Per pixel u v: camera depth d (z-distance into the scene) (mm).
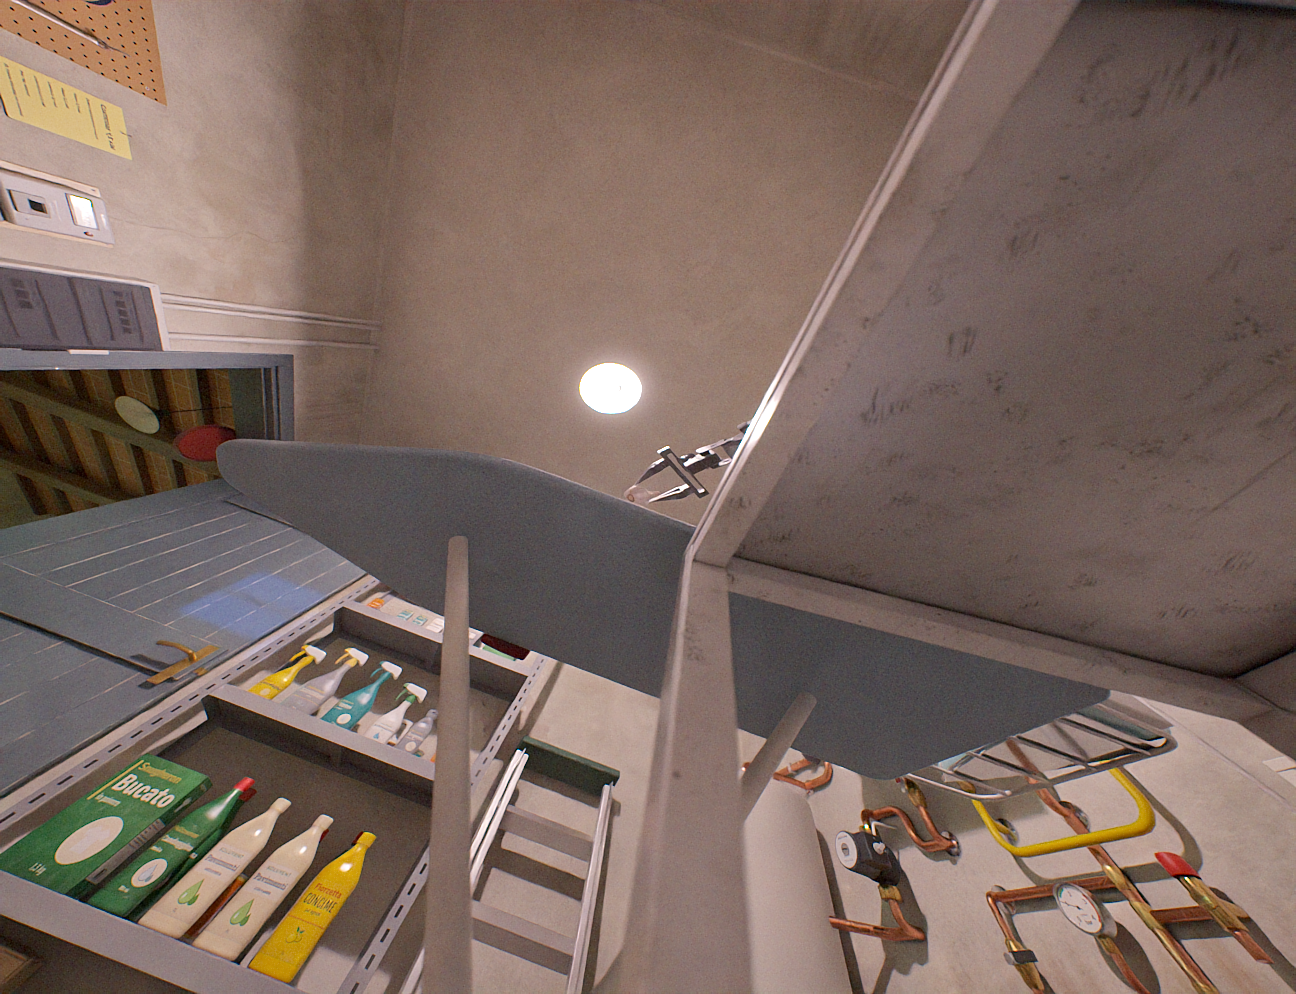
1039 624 297
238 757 1133
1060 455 235
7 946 688
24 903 684
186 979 669
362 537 496
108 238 1078
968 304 207
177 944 697
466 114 1584
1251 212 171
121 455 3723
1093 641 295
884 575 303
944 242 196
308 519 500
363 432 2536
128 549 1514
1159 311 193
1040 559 271
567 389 2103
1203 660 285
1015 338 210
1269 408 204
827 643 426
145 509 1742
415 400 2338
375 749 1063
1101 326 201
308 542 1849
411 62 1536
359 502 464
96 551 1464
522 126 1567
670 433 2111
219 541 1688
